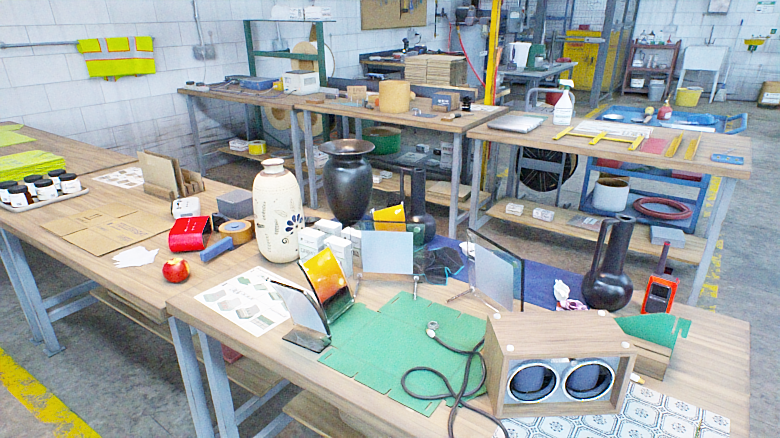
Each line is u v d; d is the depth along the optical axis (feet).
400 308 4.026
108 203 6.569
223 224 5.503
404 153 15.510
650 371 3.272
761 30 26.188
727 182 7.482
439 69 13.301
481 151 9.751
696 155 7.909
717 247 10.996
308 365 3.404
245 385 6.041
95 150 8.987
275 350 3.554
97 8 12.421
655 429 2.883
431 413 2.989
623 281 3.867
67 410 6.613
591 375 2.932
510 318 3.042
